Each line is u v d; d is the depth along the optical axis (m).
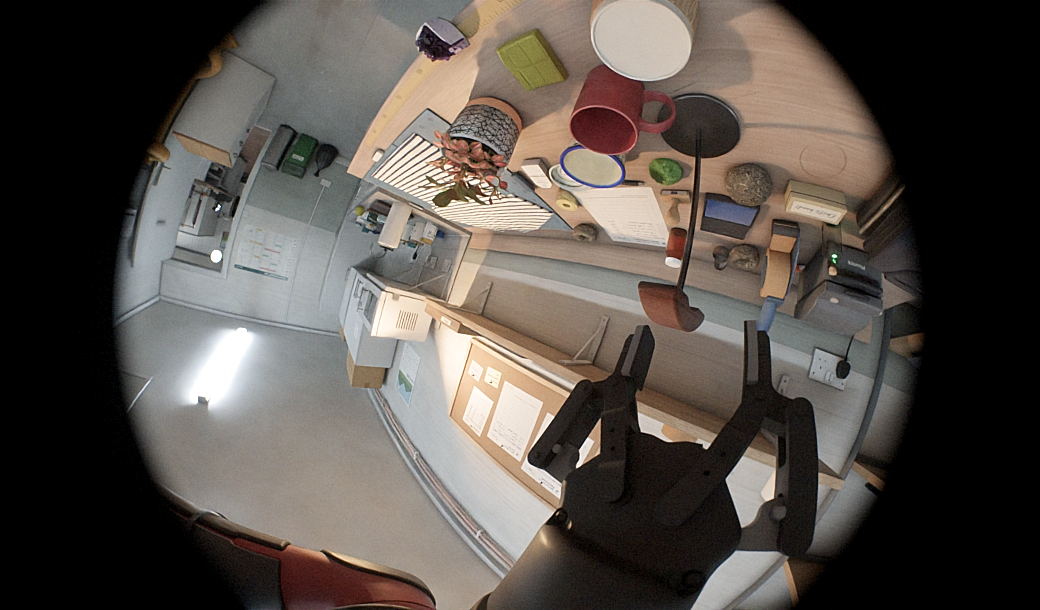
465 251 1.388
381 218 1.425
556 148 0.385
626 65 0.106
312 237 2.378
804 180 0.148
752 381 0.067
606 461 0.084
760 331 0.079
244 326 1.725
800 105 0.072
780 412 0.052
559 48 0.168
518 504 0.821
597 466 0.089
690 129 0.208
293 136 1.565
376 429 1.588
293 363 1.776
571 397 0.129
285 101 0.985
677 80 0.151
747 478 0.370
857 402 0.183
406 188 0.807
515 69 0.207
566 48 0.165
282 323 2.300
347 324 1.953
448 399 1.232
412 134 0.427
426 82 0.261
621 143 0.230
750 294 0.473
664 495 0.057
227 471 0.451
